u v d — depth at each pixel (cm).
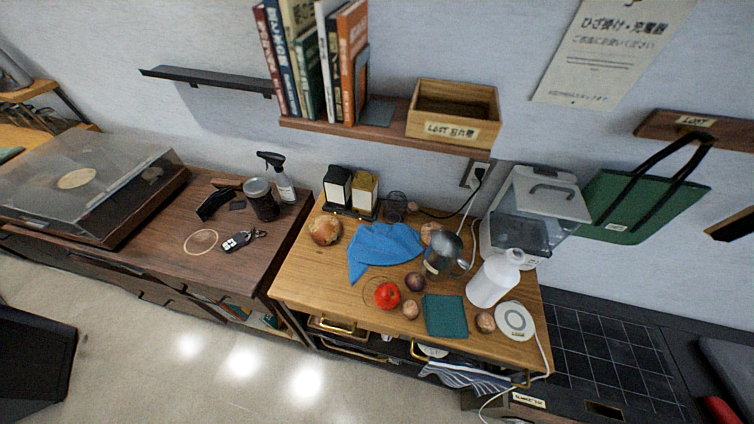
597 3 41.2
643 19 41.3
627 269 86.9
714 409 77.7
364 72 53.2
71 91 88.8
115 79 79.6
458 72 54.2
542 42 47.0
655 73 46.3
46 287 147.8
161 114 86.3
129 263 71.8
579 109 53.8
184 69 69.1
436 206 86.8
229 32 59.8
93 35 69.6
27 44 77.7
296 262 73.0
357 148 76.4
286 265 72.3
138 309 140.8
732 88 45.2
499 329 62.2
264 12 40.4
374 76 59.2
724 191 59.1
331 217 76.9
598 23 43.0
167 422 110.3
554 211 54.7
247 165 95.5
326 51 42.6
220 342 131.0
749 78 43.7
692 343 92.6
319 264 72.7
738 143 49.9
